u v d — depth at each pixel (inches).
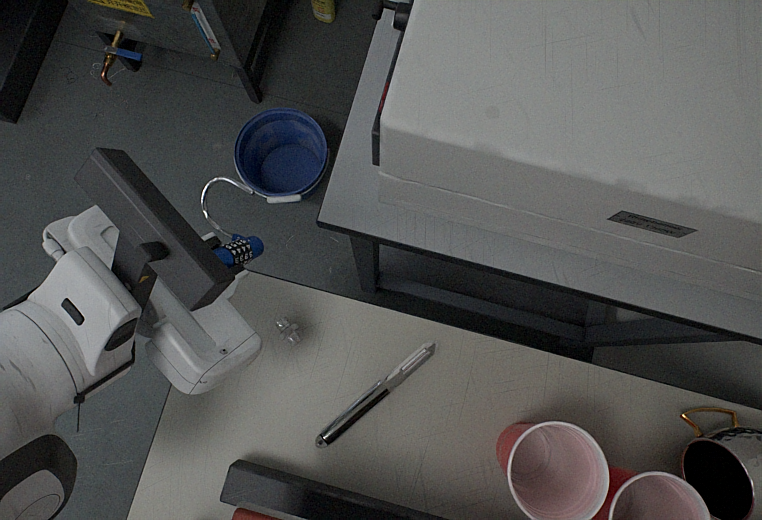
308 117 53.17
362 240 30.42
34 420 13.98
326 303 24.52
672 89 16.61
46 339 13.97
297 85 60.76
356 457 23.25
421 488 23.03
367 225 25.24
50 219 57.56
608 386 23.91
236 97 60.42
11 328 13.87
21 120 59.71
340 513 21.16
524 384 23.90
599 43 16.90
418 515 21.52
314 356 24.06
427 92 16.53
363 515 21.16
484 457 23.29
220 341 17.81
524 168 16.74
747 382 29.80
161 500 22.86
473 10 17.09
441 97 16.50
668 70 16.73
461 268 52.07
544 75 16.67
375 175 25.72
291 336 23.50
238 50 50.03
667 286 24.79
